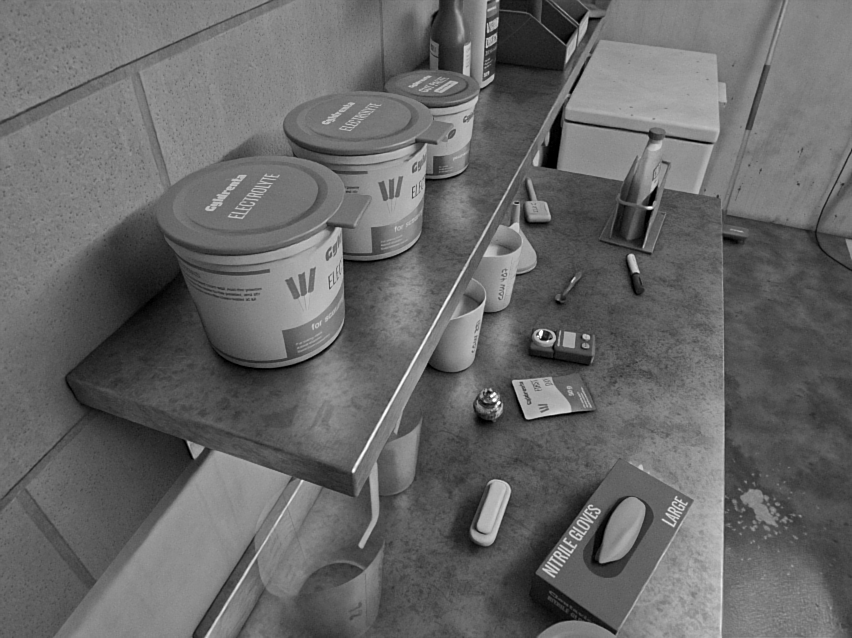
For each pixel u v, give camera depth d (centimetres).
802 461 207.5
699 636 77.7
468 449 100.9
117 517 53.4
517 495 94.2
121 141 44.4
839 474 203.2
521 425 104.9
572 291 133.5
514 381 111.8
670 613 80.0
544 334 119.1
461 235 58.6
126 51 42.7
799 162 303.9
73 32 38.3
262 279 38.9
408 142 48.4
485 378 113.4
